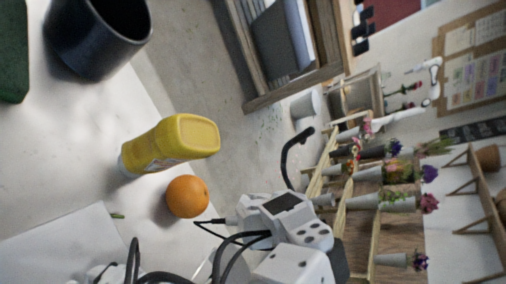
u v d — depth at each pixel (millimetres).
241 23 1919
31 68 258
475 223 2302
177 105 1585
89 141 297
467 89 3657
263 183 2409
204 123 253
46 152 263
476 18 3214
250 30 2019
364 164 4206
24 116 250
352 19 1715
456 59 3515
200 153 248
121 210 325
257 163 2339
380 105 3804
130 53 261
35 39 262
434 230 2574
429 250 2423
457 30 3348
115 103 326
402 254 2151
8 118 241
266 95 1989
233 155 2041
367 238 2886
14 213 240
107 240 298
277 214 167
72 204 279
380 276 2431
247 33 1974
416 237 2596
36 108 258
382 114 3868
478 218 2465
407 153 3356
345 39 1537
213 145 262
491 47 3311
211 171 1814
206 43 1841
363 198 2615
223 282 140
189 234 418
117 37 234
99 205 293
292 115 3031
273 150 2614
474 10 3188
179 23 1635
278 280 120
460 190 2836
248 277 551
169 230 386
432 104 3933
